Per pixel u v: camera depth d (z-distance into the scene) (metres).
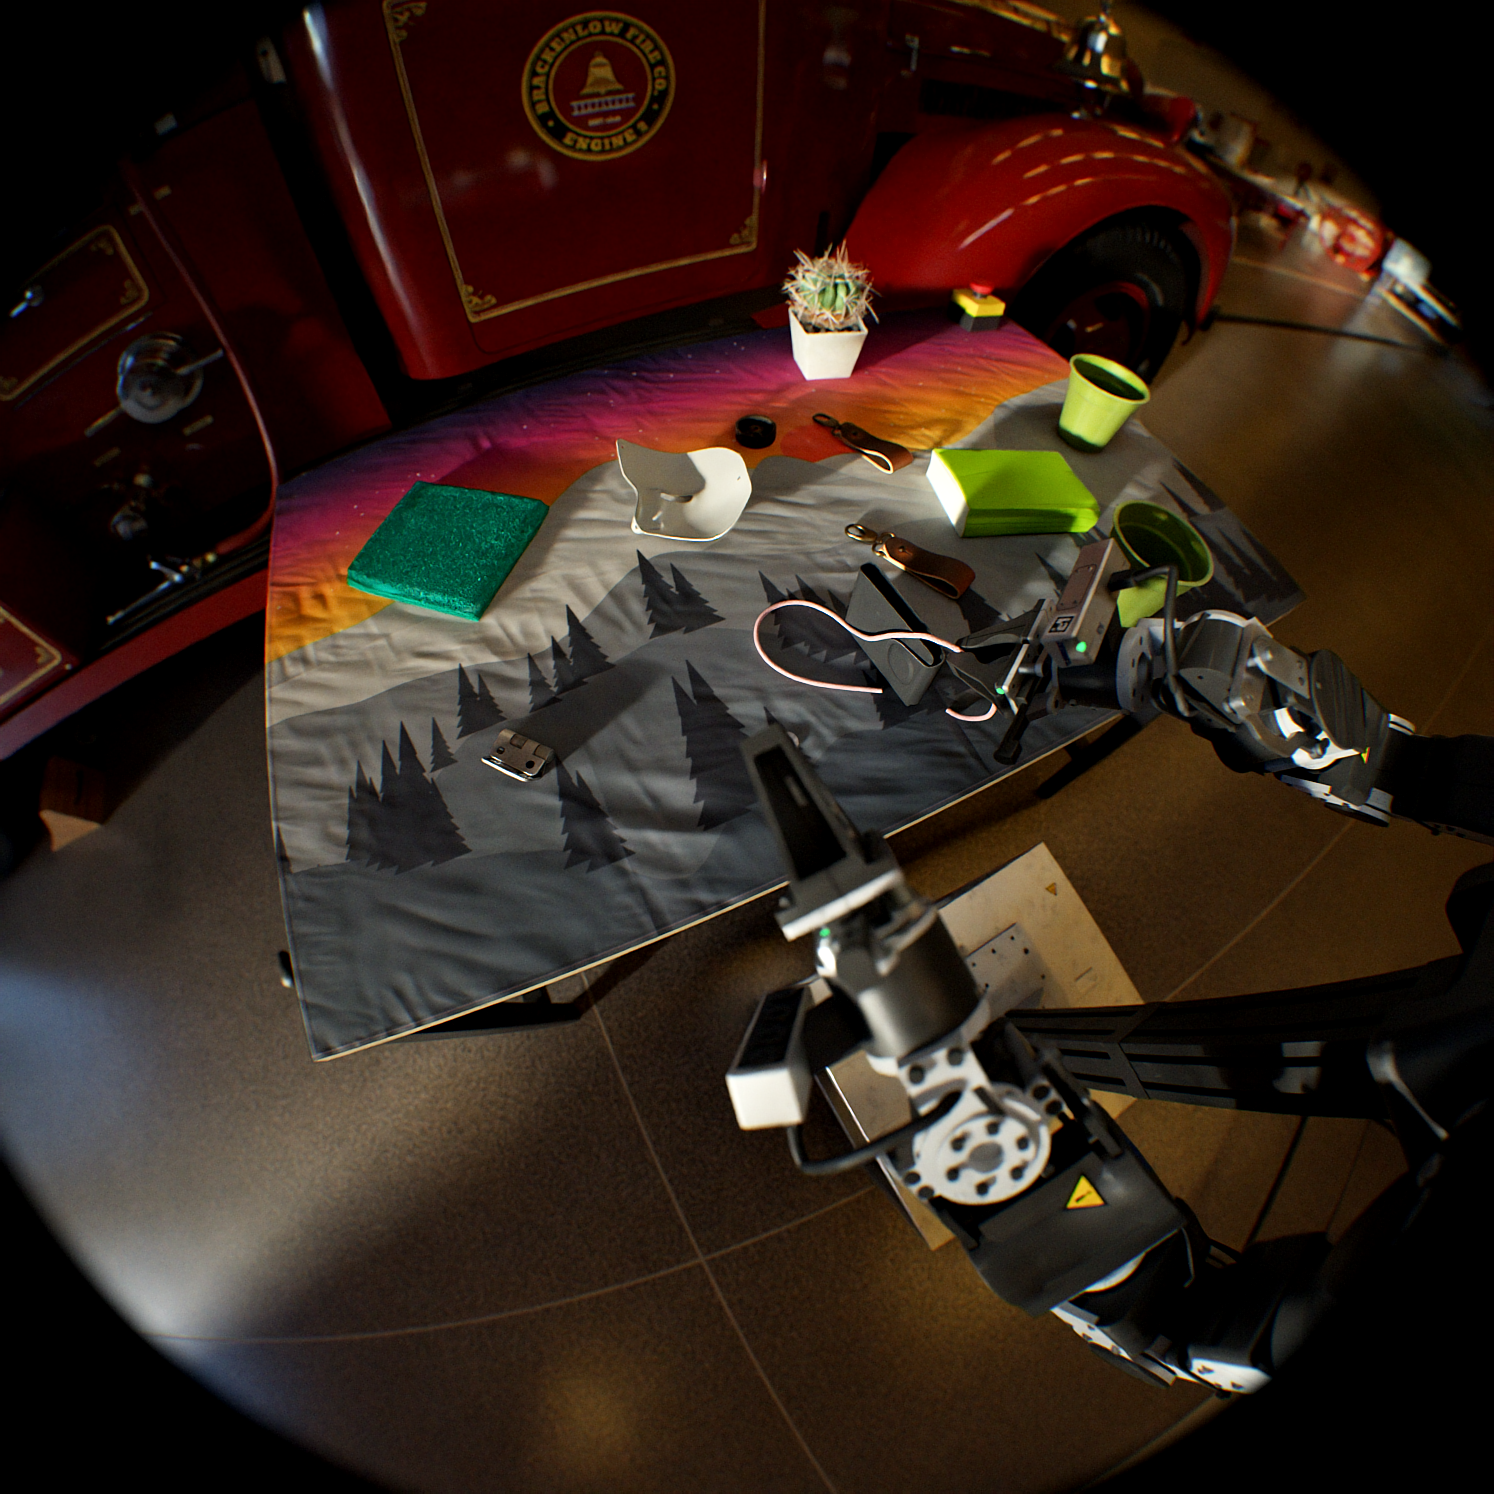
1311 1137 0.907
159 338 0.731
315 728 0.521
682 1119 1.043
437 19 0.466
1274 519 1.861
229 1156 0.929
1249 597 0.602
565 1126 1.031
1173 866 1.253
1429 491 2.191
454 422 0.736
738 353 0.800
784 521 0.632
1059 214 0.971
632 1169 0.995
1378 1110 0.171
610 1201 0.964
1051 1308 0.183
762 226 1.095
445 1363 0.767
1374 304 4.618
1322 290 4.094
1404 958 1.077
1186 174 0.909
